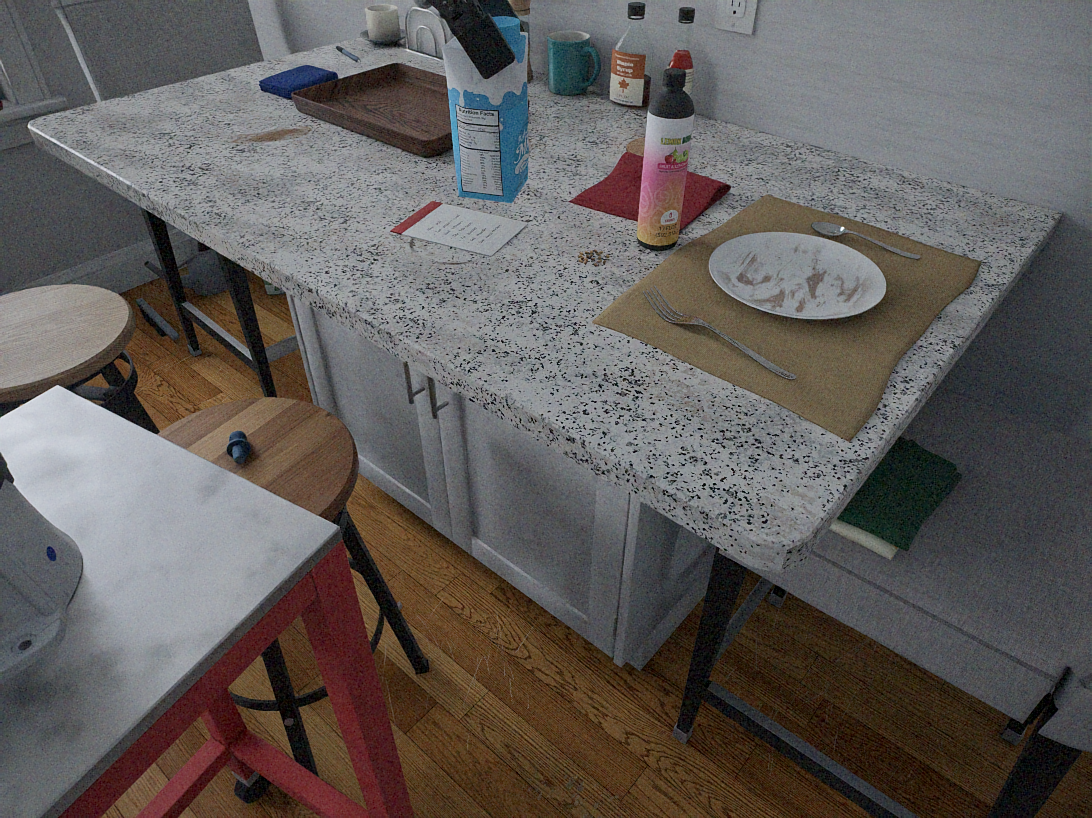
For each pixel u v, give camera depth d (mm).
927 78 1091
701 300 872
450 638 1581
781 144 1245
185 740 1412
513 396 740
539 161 1186
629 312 850
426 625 1605
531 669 1528
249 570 612
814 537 618
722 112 1325
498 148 674
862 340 810
